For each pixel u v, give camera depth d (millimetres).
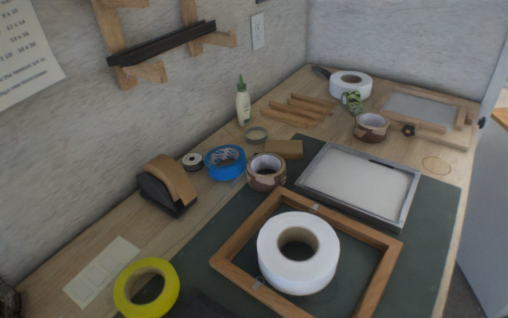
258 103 1083
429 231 606
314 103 1040
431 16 966
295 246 602
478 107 987
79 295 538
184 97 813
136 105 693
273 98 1106
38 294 540
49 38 483
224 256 569
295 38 1212
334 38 1229
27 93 472
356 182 723
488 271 1230
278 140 850
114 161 694
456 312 1271
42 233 592
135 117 702
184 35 641
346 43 1211
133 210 708
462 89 1039
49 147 551
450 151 809
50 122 537
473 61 964
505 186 1119
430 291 506
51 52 494
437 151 813
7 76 445
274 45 1099
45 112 523
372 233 589
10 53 438
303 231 581
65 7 486
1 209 504
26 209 547
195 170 807
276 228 575
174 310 497
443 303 488
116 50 582
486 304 1236
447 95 1060
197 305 504
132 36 621
